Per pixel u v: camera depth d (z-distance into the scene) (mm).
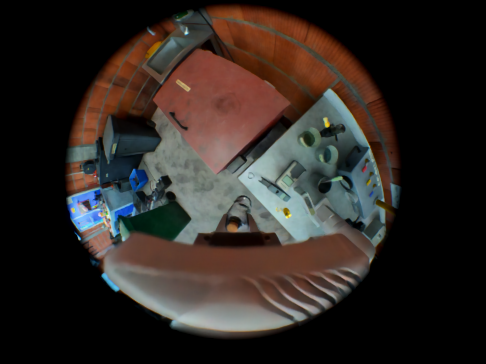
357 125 247
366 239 120
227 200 1482
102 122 773
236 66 362
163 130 1565
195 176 1541
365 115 194
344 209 365
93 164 845
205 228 1680
